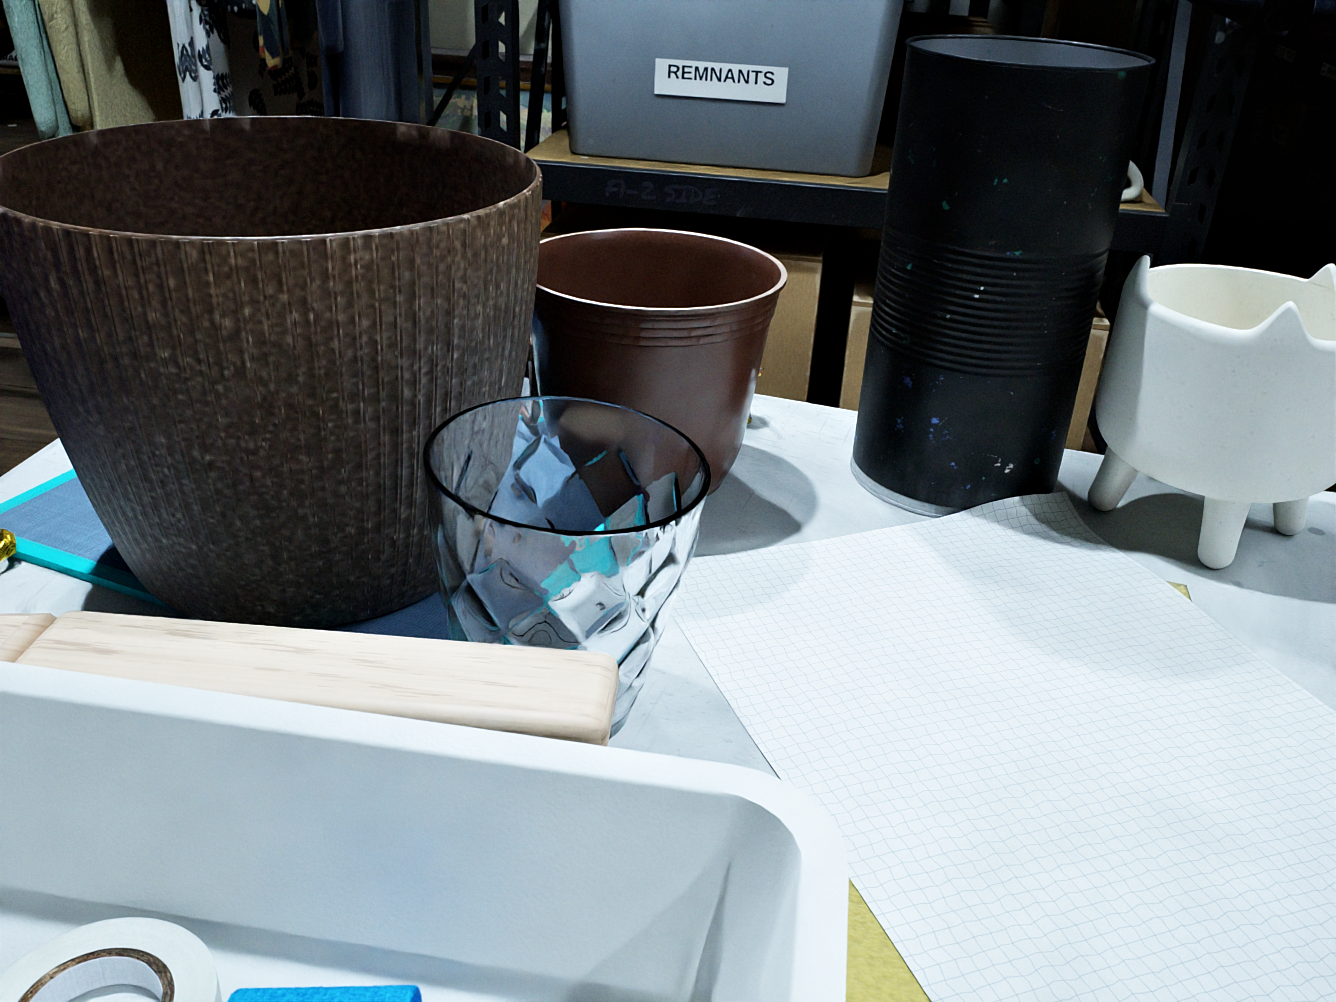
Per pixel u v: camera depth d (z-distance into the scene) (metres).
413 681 0.311
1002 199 0.471
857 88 1.735
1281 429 0.469
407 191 0.506
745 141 1.800
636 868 0.235
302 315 0.350
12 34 1.729
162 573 0.415
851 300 1.929
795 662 0.434
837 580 0.486
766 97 1.759
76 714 0.243
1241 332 0.459
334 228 0.516
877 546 0.511
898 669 0.430
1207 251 3.834
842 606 0.468
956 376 0.509
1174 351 0.478
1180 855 0.354
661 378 0.482
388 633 0.433
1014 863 0.347
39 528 0.487
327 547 0.402
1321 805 0.379
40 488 0.517
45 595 0.451
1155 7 1.970
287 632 0.328
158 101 1.995
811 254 1.857
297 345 0.354
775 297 0.500
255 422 0.365
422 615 0.444
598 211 2.024
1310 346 0.452
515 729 0.301
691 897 0.236
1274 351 0.455
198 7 1.708
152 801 0.248
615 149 1.837
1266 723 0.416
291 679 0.309
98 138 0.454
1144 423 0.497
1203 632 0.464
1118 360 0.510
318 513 0.391
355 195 0.510
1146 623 0.467
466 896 0.244
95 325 0.351
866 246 2.134
